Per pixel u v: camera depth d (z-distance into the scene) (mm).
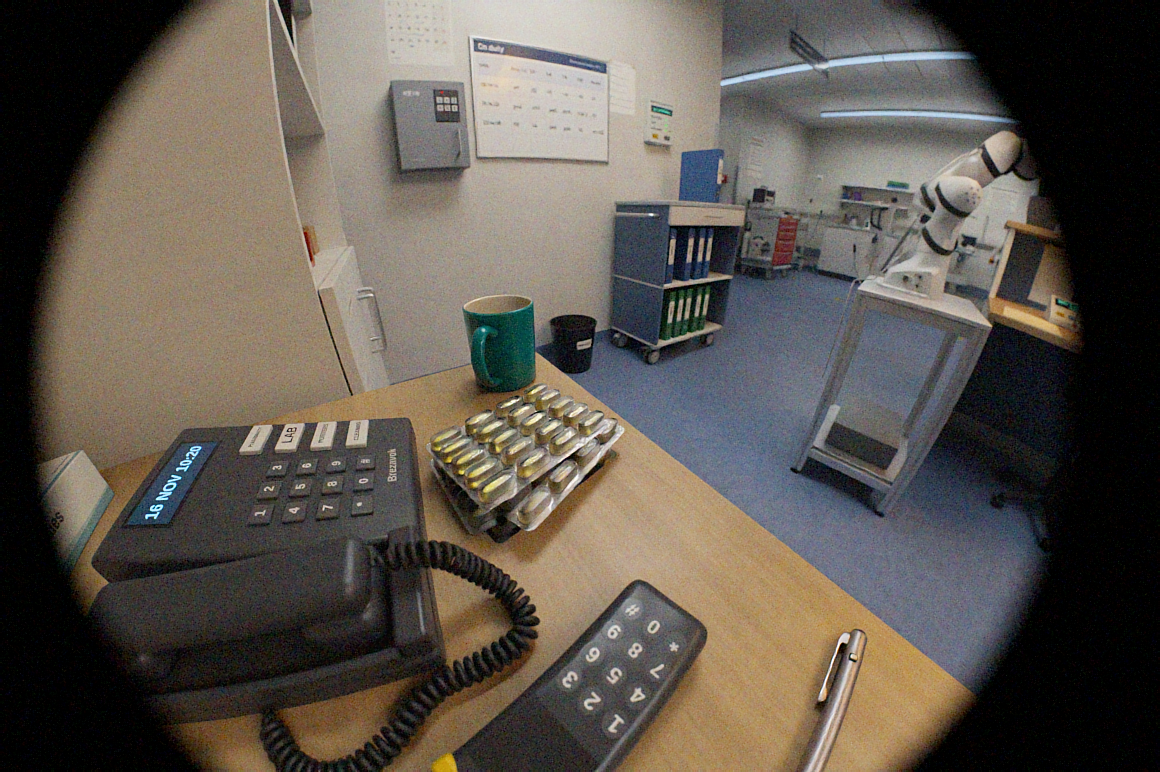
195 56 184
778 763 92
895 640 124
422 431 314
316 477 205
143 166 201
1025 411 984
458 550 155
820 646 133
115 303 228
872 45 1777
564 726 101
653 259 1803
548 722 102
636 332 2106
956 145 2939
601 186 1889
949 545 791
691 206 1661
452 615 163
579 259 2030
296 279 329
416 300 1640
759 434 1425
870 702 103
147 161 201
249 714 100
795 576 170
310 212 849
